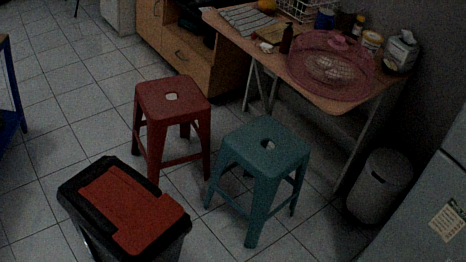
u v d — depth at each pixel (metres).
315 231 1.720
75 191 1.111
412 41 1.438
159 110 1.521
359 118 1.835
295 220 1.754
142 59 2.572
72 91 2.206
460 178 0.946
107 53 2.573
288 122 2.175
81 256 1.423
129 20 2.709
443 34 1.388
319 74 1.241
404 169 1.583
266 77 2.229
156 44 2.530
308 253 1.622
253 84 2.186
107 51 2.592
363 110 1.859
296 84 1.307
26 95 2.110
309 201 1.854
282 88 2.290
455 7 1.287
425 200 1.075
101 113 2.100
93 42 2.662
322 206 1.840
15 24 2.768
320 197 1.883
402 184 1.546
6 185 1.589
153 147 1.563
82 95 2.193
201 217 1.690
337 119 1.800
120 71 2.431
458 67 1.381
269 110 2.008
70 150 1.852
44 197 1.601
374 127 1.666
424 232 1.109
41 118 1.986
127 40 2.740
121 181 1.163
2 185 1.582
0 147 1.583
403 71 1.503
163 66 2.543
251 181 1.899
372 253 1.339
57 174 1.719
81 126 1.996
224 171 1.675
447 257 1.046
